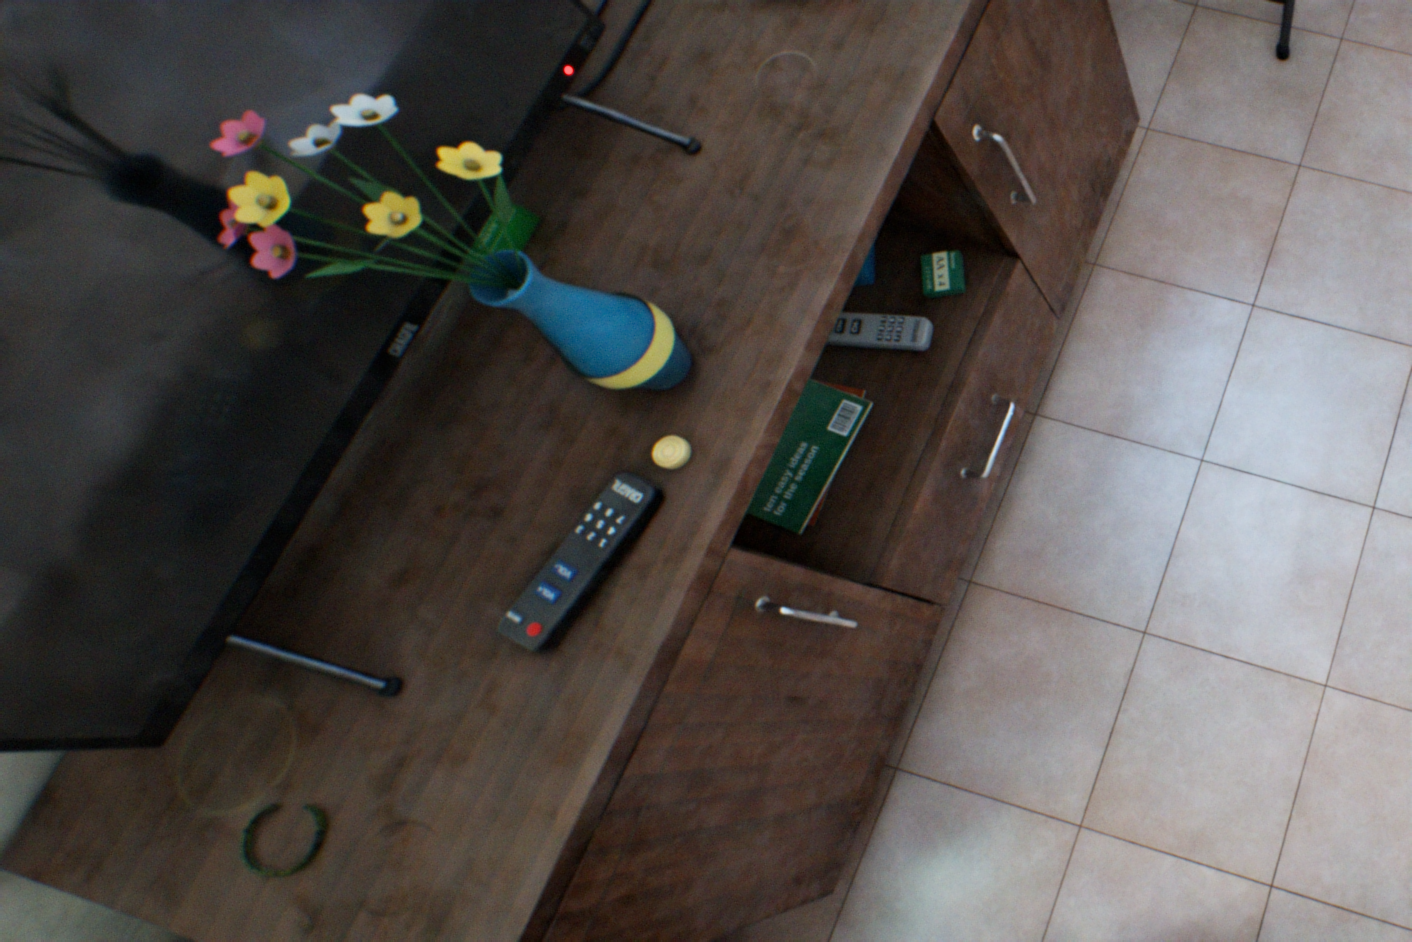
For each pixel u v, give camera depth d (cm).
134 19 49.9
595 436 72.6
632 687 66.9
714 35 83.8
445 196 67.8
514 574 69.4
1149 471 129.1
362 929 62.3
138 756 65.7
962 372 105.6
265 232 50.0
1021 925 112.3
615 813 68.0
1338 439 130.3
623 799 68.4
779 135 80.6
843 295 78.0
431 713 66.4
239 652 67.8
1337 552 125.6
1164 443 130.3
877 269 109.2
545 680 67.1
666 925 77.6
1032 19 97.3
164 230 53.3
